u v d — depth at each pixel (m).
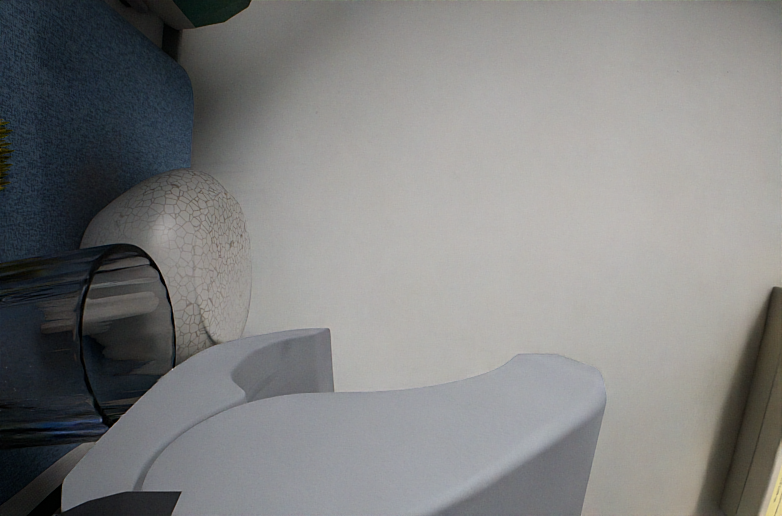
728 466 0.638
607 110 0.359
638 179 0.406
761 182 0.447
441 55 0.284
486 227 0.384
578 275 0.439
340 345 0.387
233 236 0.201
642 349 0.506
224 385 0.068
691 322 0.510
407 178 0.335
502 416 0.076
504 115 0.333
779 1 0.328
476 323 0.428
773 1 0.327
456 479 0.059
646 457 0.580
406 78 0.286
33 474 0.125
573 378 0.106
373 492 0.054
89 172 0.127
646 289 0.471
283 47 0.229
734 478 0.627
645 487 0.603
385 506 0.052
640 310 0.481
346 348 0.391
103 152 0.132
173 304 0.165
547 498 0.085
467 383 0.084
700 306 0.503
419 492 0.056
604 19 0.305
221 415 0.060
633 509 0.613
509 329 0.443
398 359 0.416
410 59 0.277
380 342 0.401
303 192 0.306
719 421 0.594
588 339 0.478
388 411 0.070
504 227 0.390
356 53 0.257
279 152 0.279
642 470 0.588
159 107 0.165
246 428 0.059
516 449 0.069
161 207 0.142
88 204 0.134
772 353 0.536
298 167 0.293
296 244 0.326
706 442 0.603
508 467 0.066
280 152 0.279
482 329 0.433
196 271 0.169
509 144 0.350
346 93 0.274
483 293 0.415
